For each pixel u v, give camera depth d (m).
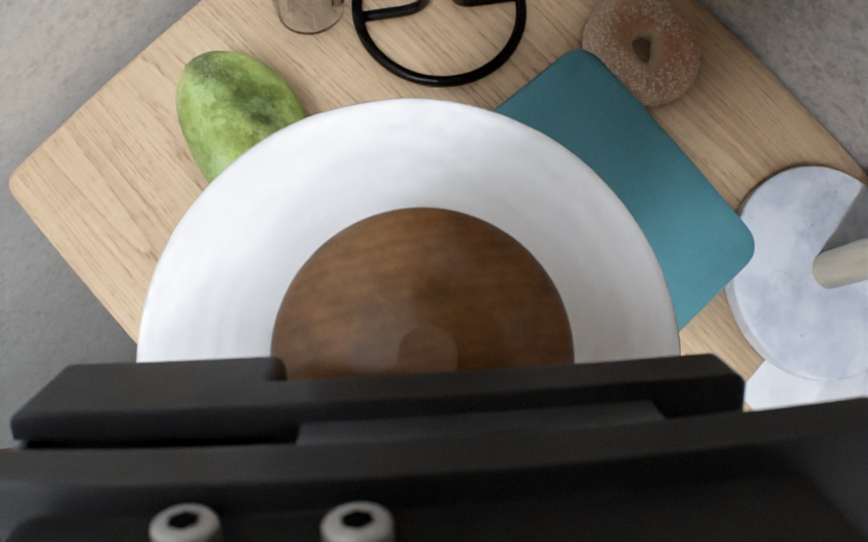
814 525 0.057
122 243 0.467
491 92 0.494
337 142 0.166
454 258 0.110
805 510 0.060
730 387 0.082
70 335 0.839
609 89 0.436
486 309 0.107
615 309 0.163
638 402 0.082
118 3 0.459
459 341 0.105
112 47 0.492
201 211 0.162
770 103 0.504
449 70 0.495
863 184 0.480
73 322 0.818
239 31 0.493
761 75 0.507
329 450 0.070
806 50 0.471
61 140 0.475
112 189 0.472
